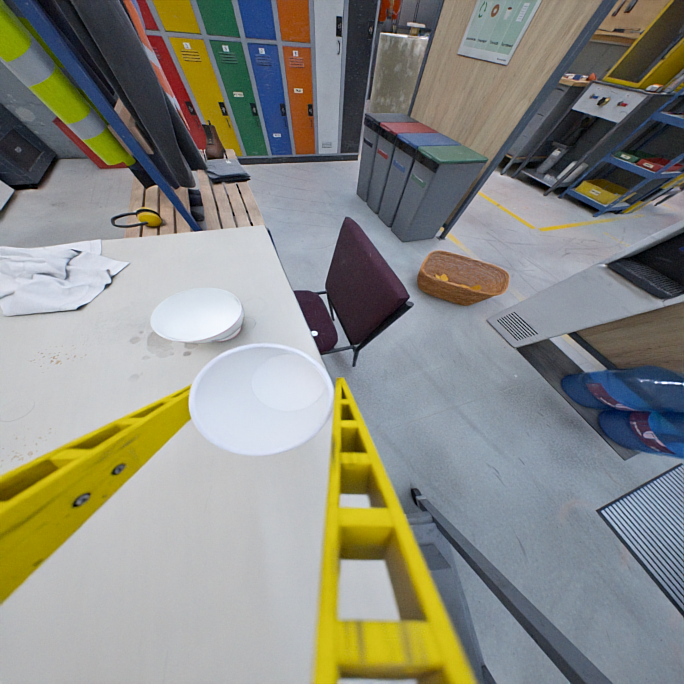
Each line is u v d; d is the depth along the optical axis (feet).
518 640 2.201
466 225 6.648
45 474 0.175
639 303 2.453
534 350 4.202
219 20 4.967
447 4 3.955
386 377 3.692
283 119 6.959
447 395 3.589
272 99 6.449
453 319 4.514
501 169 9.476
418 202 4.753
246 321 1.449
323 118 7.217
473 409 3.488
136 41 1.715
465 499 2.822
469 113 4.283
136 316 1.411
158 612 0.751
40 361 1.206
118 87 1.902
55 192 6.109
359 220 6.388
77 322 1.357
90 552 0.819
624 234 7.014
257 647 0.725
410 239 5.869
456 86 4.321
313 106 6.856
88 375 1.181
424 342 4.144
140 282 1.574
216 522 0.889
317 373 0.445
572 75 6.866
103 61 1.761
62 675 0.671
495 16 3.413
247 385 0.424
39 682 0.662
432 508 2.343
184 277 1.631
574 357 4.190
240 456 1.022
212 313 1.344
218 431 0.294
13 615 0.727
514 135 3.730
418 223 5.320
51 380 1.154
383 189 5.854
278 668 0.705
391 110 9.330
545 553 2.583
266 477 0.984
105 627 0.726
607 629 2.283
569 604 2.364
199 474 0.973
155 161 3.334
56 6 2.092
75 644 0.704
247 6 4.896
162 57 5.231
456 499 2.815
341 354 3.877
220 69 5.646
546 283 5.370
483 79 3.868
